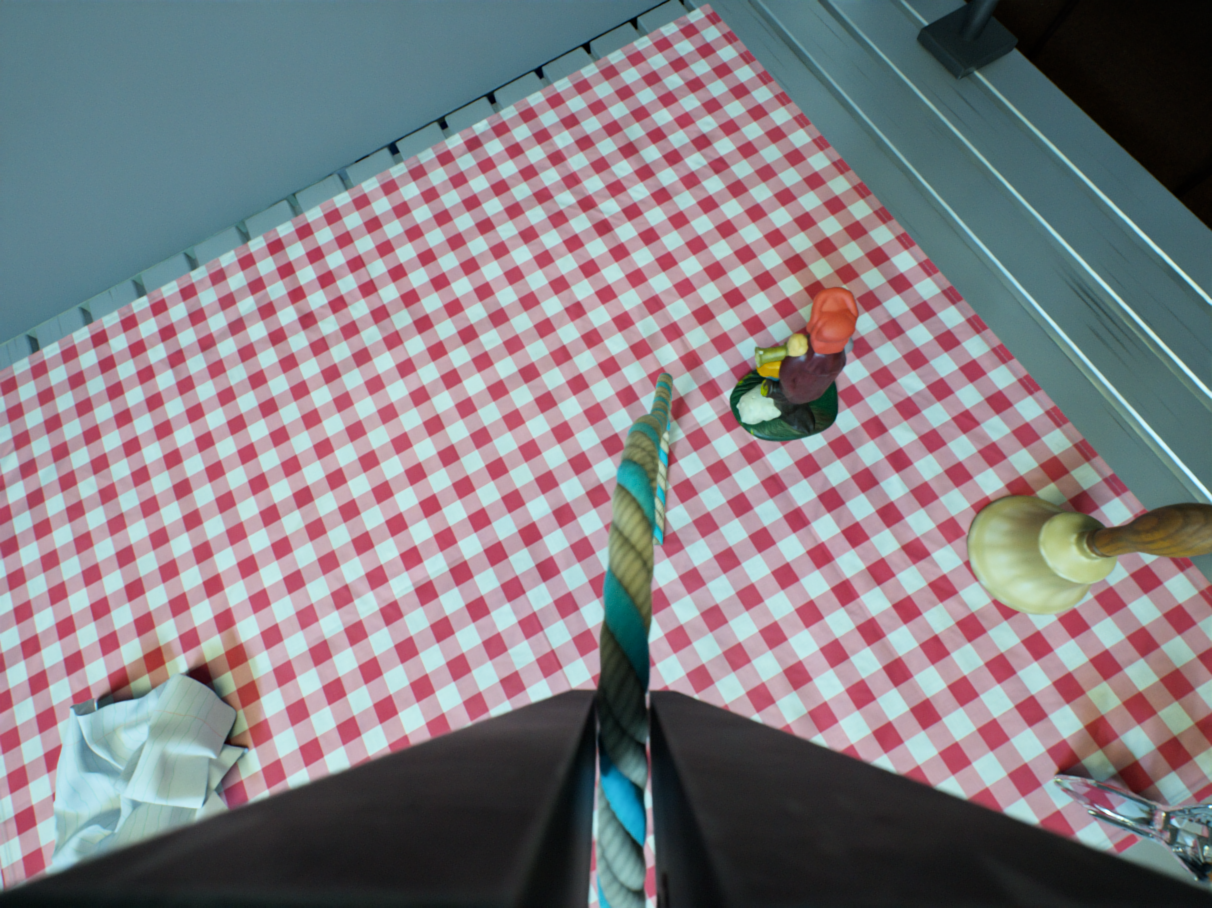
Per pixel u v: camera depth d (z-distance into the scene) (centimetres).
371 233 53.7
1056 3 156.4
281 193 55.3
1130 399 43.2
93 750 40.1
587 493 45.0
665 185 52.1
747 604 41.7
